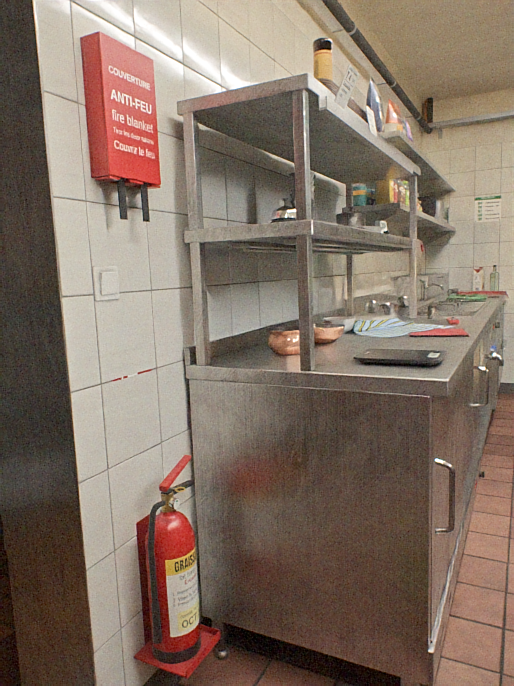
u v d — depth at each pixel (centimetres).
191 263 142.0
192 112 135.5
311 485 134.3
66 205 109.3
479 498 259.4
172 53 140.0
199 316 143.2
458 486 175.8
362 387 124.6
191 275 150.8
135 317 129.6
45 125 104.0
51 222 106.6
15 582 128.4
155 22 133.4
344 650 136.6
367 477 127.2
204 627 140.1
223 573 151.1
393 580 127.8
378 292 331.6
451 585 156.0
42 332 112.1
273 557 142.6
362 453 126.9
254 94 126.7
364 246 186.6
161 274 138.3
